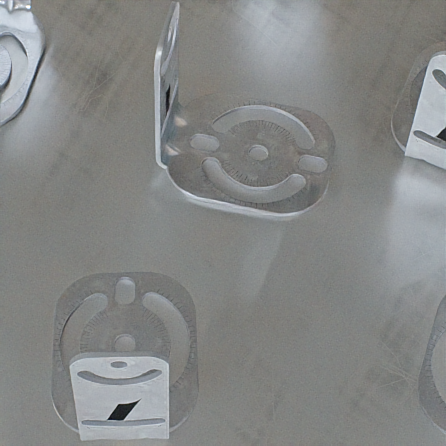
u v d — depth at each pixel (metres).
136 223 0.443
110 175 0.453
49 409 0.405
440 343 0.422
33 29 0.483
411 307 0.428
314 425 0.405
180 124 0.462
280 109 0.468
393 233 0.443
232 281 0.432
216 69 0.479
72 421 0.401
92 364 0.351
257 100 0.470
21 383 0.410
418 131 0.463
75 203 0.446
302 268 0.435
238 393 0.410
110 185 0.451
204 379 0.412
